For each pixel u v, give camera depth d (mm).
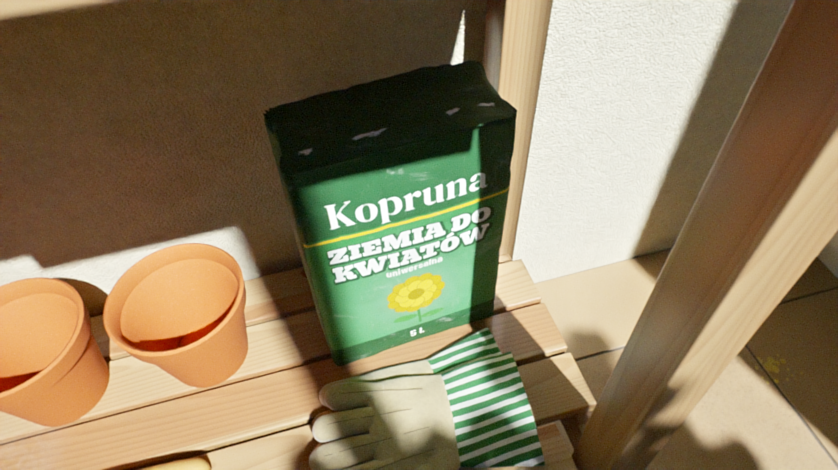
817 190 242
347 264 513
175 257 618
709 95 730
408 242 517
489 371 595
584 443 546
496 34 525
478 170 483
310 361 656
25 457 590
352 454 546
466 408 572
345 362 638
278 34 517
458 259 565
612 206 851
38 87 494
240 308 569
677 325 347
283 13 504
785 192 245
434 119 451
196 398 624
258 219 677
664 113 732
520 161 636
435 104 461
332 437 560
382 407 575
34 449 595
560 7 575
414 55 570
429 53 573
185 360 545
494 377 591
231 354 605
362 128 448
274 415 608
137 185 595
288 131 450
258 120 577
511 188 666
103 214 611
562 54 619
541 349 647
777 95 237
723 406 802
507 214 699
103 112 526
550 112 677
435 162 463
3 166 539
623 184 819
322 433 561
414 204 483
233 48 515
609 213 862
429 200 486
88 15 462
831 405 797
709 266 305
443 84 478
